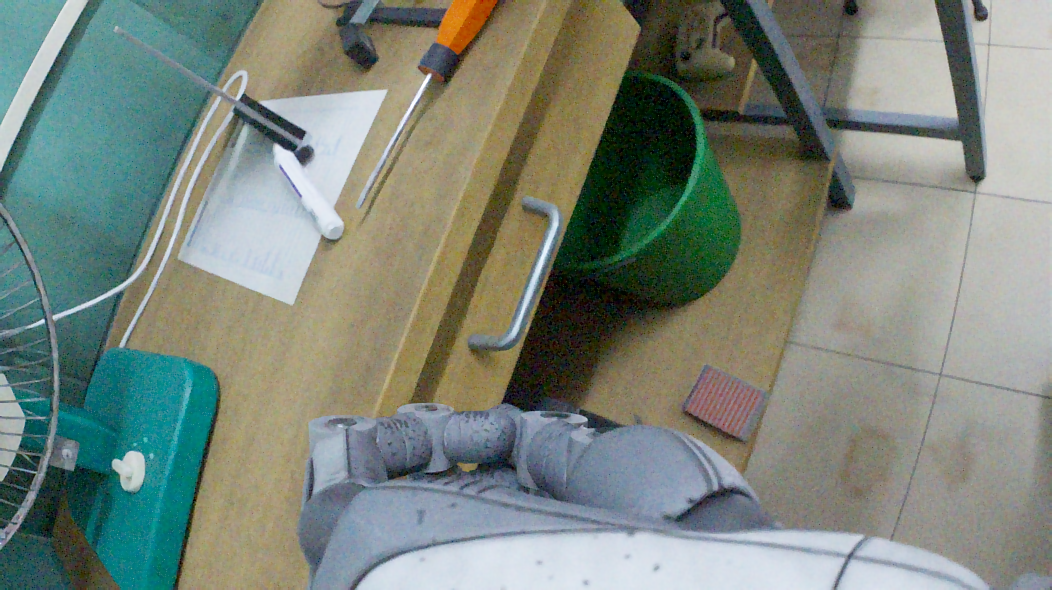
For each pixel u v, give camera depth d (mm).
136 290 663
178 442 444
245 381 469
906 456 898
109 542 461
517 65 420
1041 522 743
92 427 488
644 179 1105
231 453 450
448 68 441
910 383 933
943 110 1036
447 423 182
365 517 106
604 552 89
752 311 960
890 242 1026
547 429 174
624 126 1015
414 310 391
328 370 417
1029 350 836
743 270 991
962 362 895
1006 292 885
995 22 1017
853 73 1164
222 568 415
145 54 660
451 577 93
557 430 170
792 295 933
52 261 619
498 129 416
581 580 87
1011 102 962
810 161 987
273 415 435
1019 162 928
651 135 1023
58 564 598
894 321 981
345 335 419
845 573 78
